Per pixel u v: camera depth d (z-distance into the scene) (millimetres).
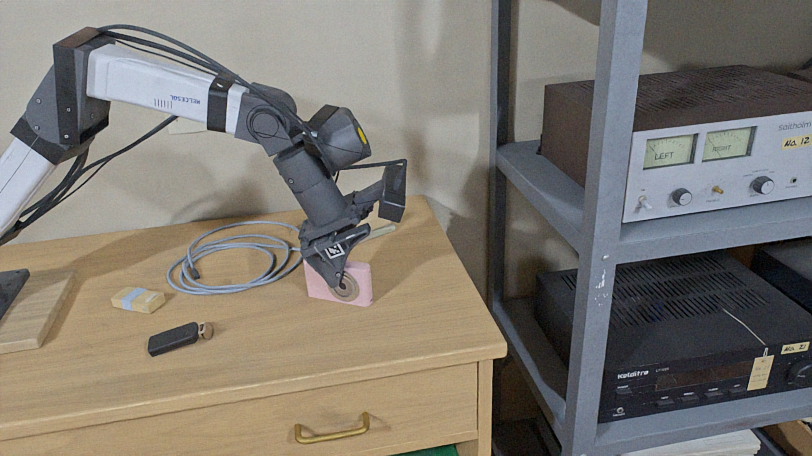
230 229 1144
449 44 1147
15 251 1106
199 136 1133
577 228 883
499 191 1281
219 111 742
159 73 731
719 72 1094
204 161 1155
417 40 1133
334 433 785
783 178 892
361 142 773
